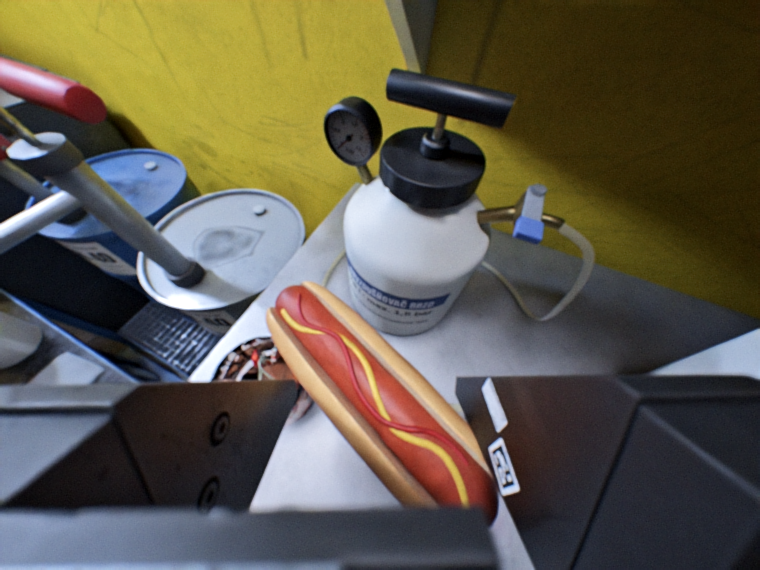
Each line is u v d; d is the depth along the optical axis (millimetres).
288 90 489
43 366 614
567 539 53
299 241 619
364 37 368
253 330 371
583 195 401
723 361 214
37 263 784
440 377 343
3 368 609
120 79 690
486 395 91
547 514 60
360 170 250
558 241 483
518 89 336
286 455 291
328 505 269
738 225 344
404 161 201
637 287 435
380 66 387
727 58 248
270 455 95
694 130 295
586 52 285
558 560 56
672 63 265
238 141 672
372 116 209
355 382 112
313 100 482
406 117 429
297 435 302
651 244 413
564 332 385
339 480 280
